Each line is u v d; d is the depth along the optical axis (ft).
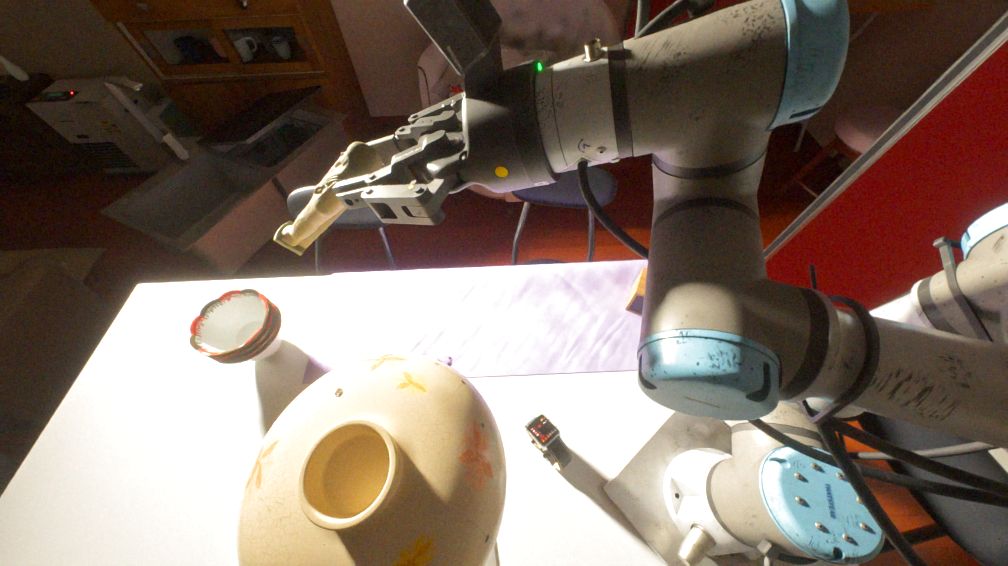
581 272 2.281
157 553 1.529
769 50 0.501
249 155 5.240
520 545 1.512
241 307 1.934
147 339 2.111
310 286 2.297
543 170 0.692
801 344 0.517
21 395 3.420
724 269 0.579
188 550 1.532
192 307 2.230
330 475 1.020
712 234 0.626
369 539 0.949
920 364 0.506
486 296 2.213
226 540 1.548
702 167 0.645
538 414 1.812
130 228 5.795
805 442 1.093
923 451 0.934
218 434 1.798
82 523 1.598
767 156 6.399
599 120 0.612
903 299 0.887
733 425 1.280
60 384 3.840
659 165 0.720
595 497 1.603
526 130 0.640
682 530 1.458
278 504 1.007
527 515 1.571
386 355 1.339
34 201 6.229
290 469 1.054
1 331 3.168
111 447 1.776
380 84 6.634
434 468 1.045
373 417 1.126
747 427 1.210
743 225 0.636
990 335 0.712
